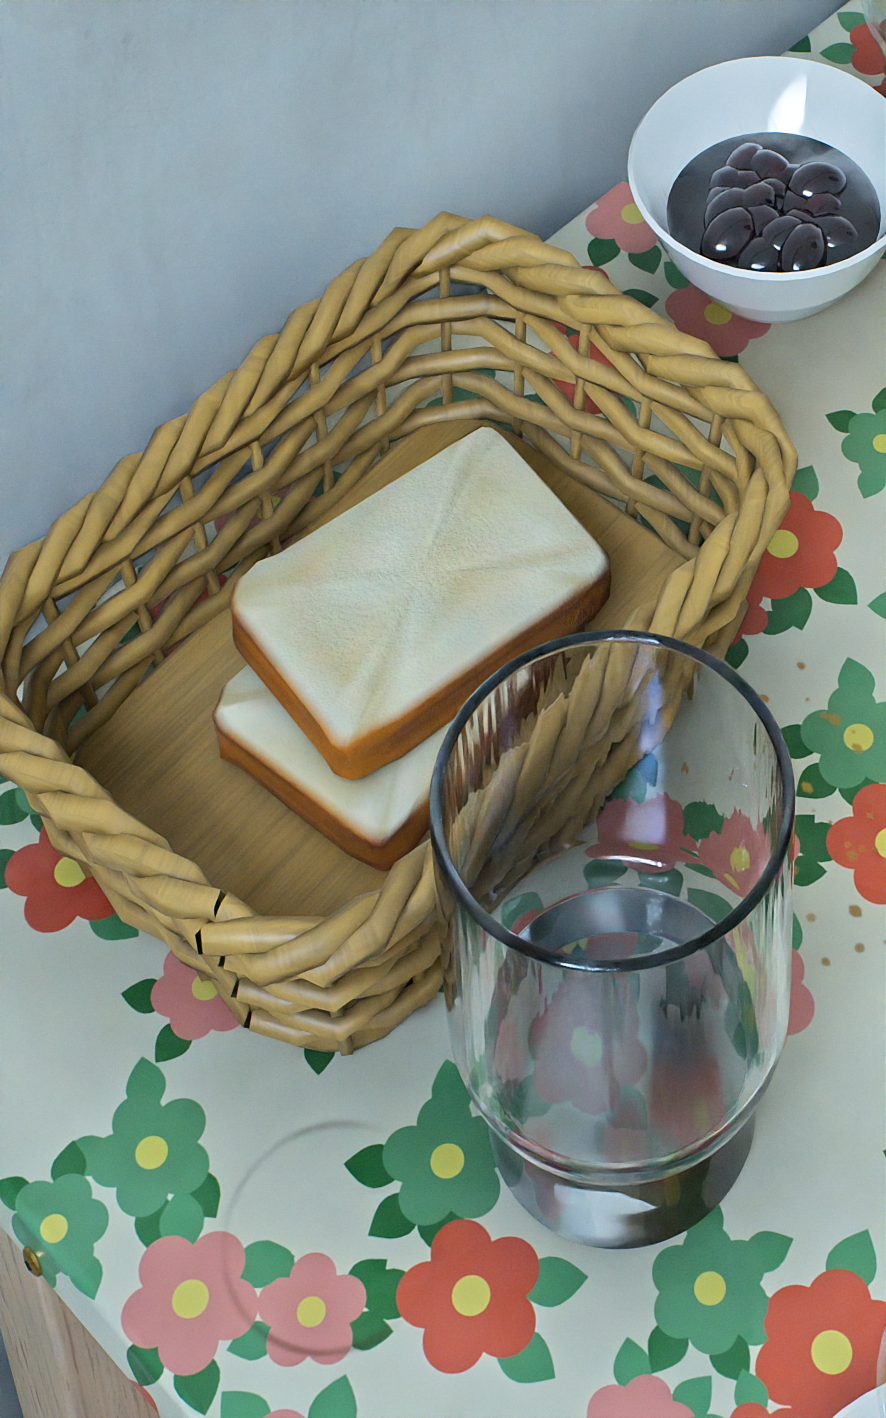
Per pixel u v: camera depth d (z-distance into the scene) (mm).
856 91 857
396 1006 657
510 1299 624
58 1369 791
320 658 693
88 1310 629
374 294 757
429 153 812
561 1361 614
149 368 754
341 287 748
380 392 771
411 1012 671
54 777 640
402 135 799
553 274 755
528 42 828
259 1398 607
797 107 865
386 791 685
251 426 730
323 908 676
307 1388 609
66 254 712
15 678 673
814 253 824
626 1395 609
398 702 683
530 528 723
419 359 777
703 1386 611
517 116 838
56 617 693
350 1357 614
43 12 673
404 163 804
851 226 835
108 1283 625
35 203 696
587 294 753
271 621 700
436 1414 605
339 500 764
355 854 683
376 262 756
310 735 689
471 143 825
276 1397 607
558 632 710
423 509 727
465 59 808
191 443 714
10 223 692
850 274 810
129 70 703
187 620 732
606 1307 623
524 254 761
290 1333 617
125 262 730
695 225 838
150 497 707
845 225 834
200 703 716
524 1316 621
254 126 749
